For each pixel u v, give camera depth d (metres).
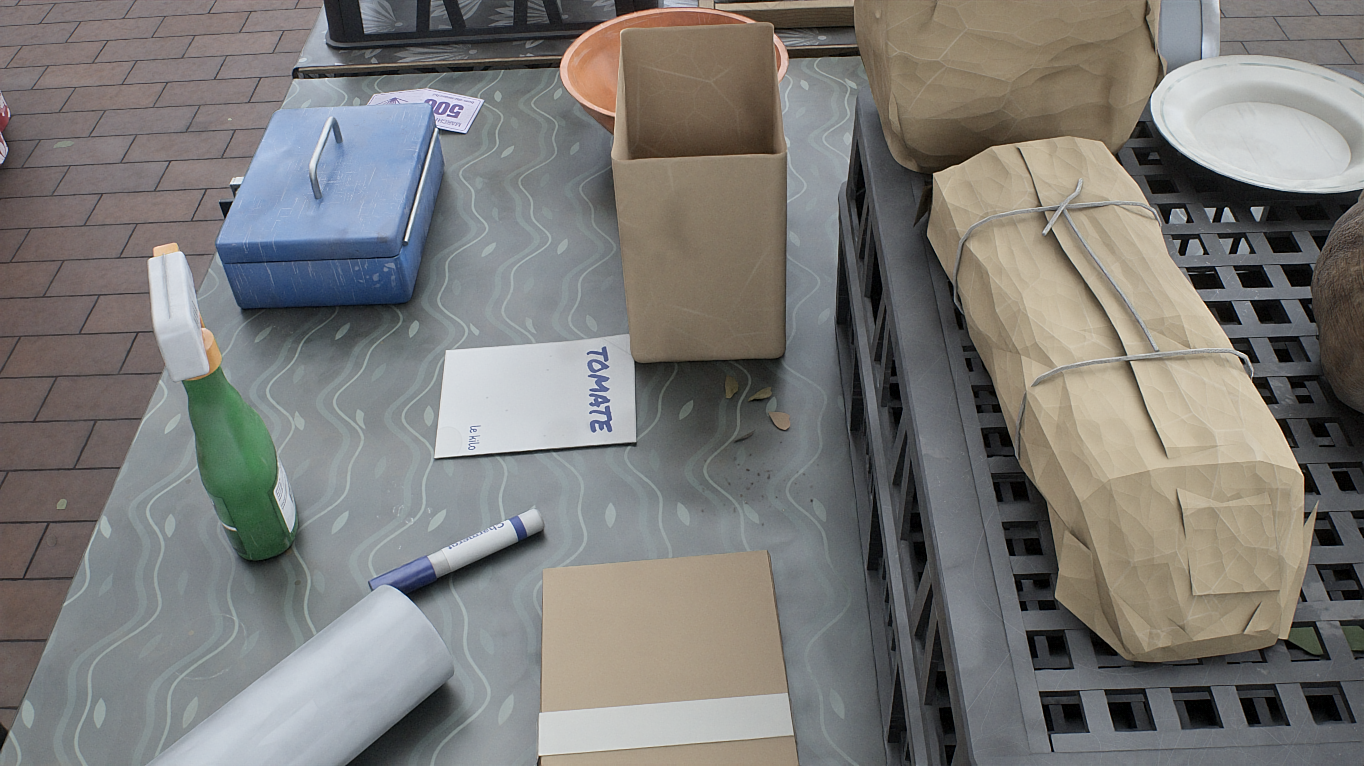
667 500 0.947
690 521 0.931
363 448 1.001
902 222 0.809
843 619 0.862
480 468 0.979
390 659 0.778
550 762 0.767
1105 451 0.564
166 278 0.803
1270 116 0.872
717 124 1.124
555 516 0.941
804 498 0.942
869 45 0.842
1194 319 0.619
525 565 0.909
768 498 0.943
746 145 1.139
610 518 0.937
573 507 0.946
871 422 0.806
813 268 1.137
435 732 0.813
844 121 1.309
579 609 0.848
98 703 0.839
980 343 0.689
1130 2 0.761
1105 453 0.563
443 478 0.973
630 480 0.964
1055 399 0.595
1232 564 0.551
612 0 1.526
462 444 0.995
